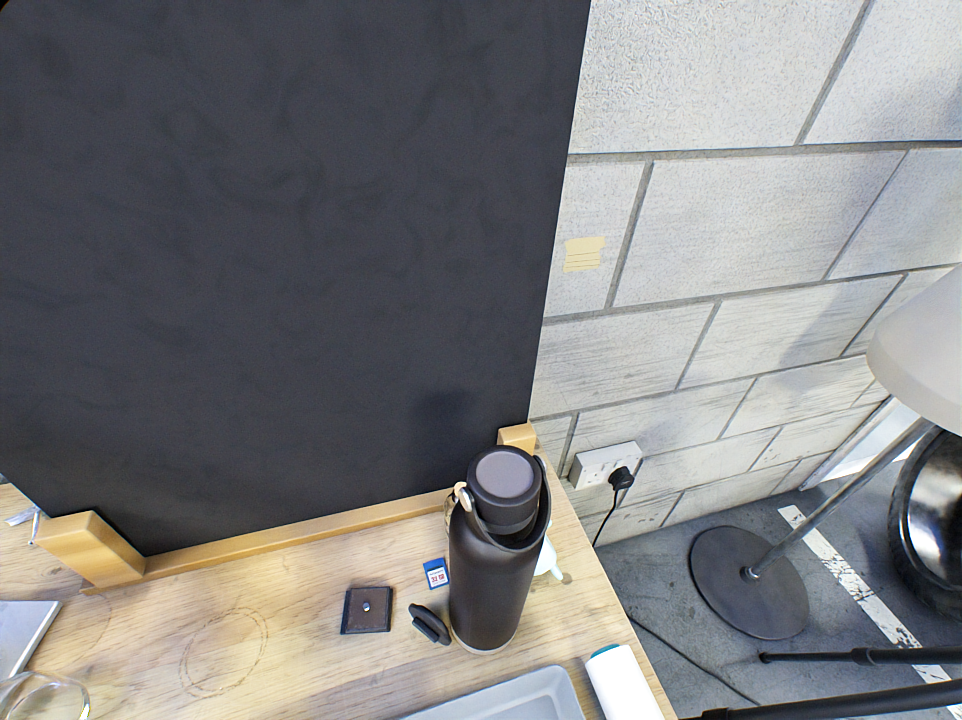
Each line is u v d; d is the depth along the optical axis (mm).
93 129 242
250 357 361
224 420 394
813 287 806
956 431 682
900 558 1349
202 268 305
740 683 1130
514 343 439
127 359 331
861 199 686
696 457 1147
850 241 750
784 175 610
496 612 361
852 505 1544
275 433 421
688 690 1112
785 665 1167
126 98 238
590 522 1228
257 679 419
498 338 428
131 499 420
